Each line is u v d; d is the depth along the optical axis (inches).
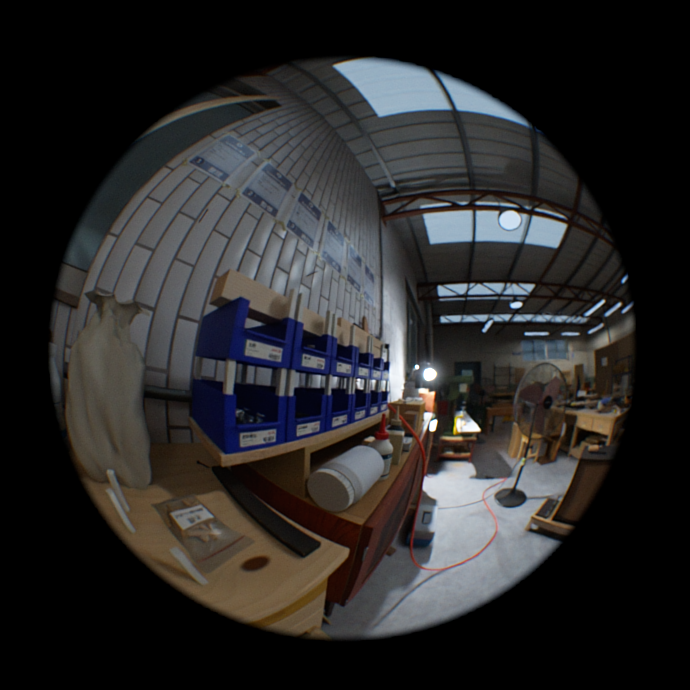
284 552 3.87
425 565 16.47
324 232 31.62
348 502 8.33
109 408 2.62
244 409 9.99
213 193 11.95
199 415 8.53
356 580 5.70
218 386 11.73
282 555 3.64
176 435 10.66
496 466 60.57
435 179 54.42
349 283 40.05
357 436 28.24
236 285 8.23
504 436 103.62
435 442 121.08
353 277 41.87
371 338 21.87
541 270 78.87
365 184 55.88
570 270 52.88
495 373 213.89
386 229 74.82
